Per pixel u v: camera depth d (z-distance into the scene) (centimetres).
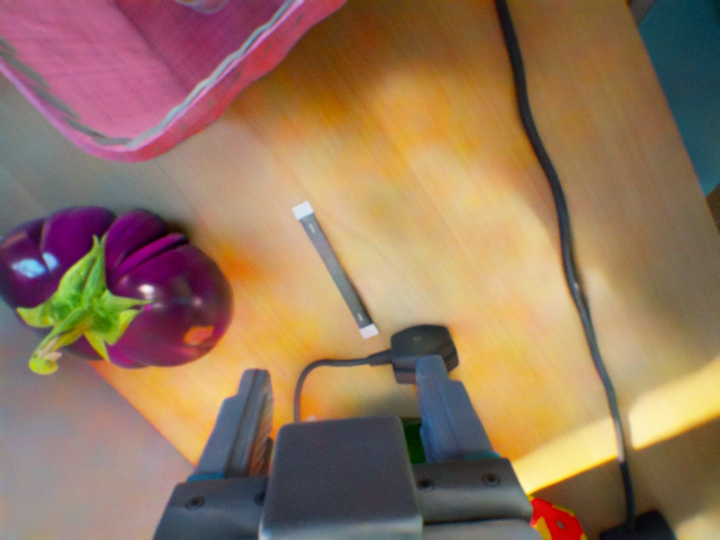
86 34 23.7
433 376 19.5
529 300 35.2
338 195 32.3
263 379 20.1
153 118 23.9
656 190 31.8
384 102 29.9
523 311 35.6
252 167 31.7
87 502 31.8
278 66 29.2
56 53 21.0
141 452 37.7
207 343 31.1
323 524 9.0
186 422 40.2
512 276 34.5
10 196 32.8
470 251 33.8
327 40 28.6
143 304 28.1
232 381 38.5
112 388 38.6
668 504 43.1
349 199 32.4
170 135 19.6
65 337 25.7
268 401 20.9
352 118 30.3
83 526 30.7
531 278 34.5
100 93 22.1
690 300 35.0
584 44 28.4
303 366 37.8
